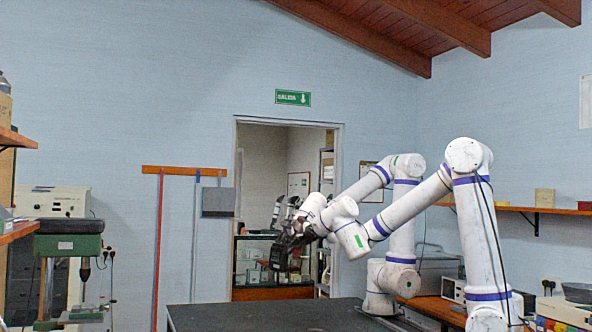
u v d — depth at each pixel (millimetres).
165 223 3652
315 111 4050
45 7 3459
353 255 2014
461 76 3770
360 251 2008
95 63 3546
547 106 2974
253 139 7739
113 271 3529
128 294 3554
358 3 3692
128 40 3621
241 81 3869
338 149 4157
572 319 2292
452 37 3384
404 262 2571
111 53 3582
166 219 3655
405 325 2599
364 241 2039
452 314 2880
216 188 3690
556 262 2858
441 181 1993
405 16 3322
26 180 3381
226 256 3780
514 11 3141
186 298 3677
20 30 3405
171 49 3714
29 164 3390
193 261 3637
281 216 7830
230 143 3824
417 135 4311
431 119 4121
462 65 3765
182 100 3724
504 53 3342
